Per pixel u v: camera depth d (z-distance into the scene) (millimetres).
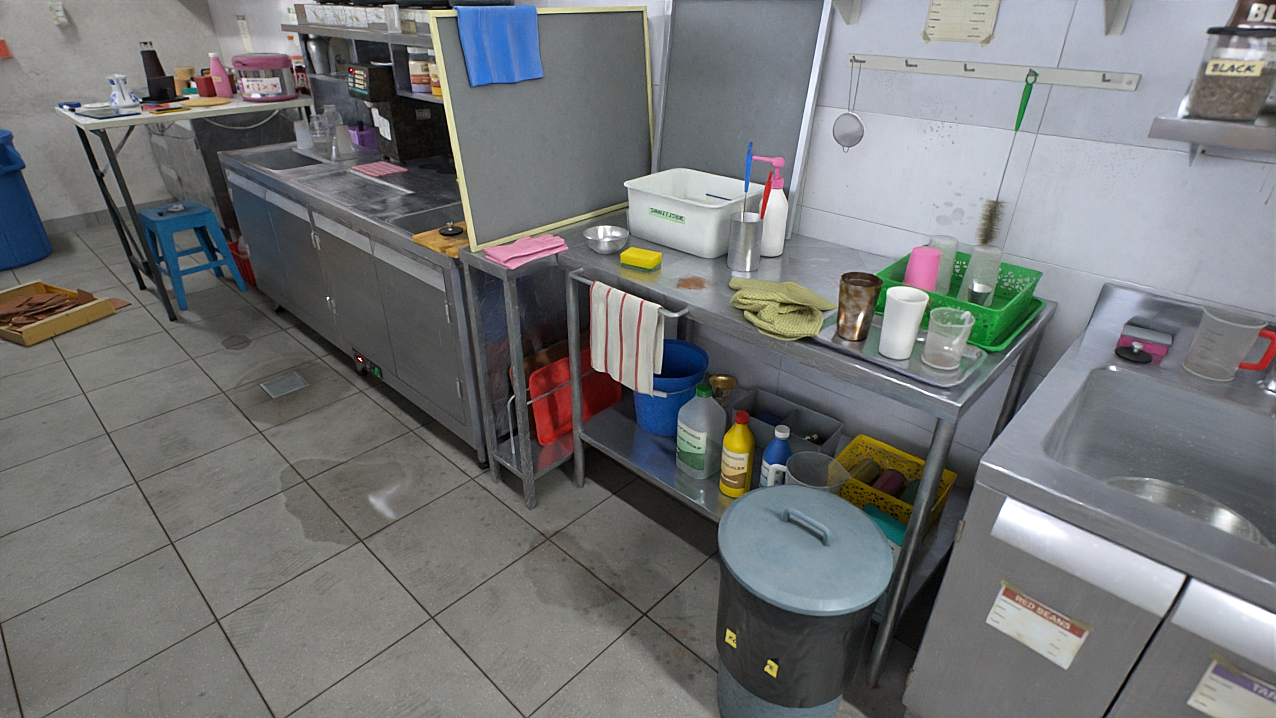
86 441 2413
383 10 2499
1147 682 1004
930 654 1278
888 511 1676
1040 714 1155
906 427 1936
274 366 2892
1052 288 1536
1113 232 1415
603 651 1662
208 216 3366
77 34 4146
